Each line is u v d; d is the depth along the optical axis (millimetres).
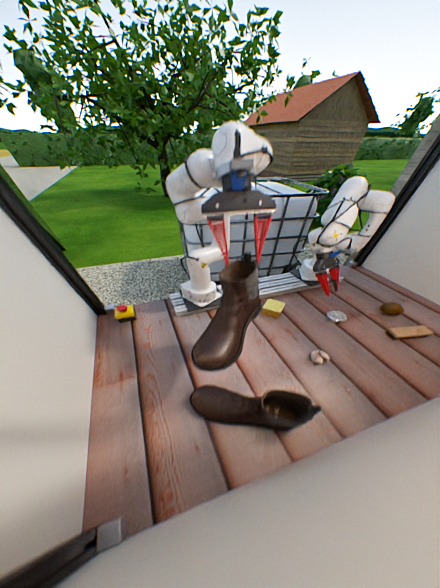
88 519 405
